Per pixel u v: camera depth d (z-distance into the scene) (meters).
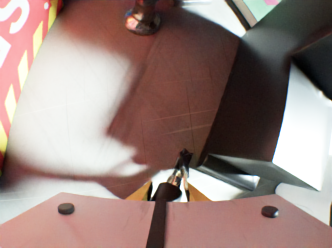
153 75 0.197
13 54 0.125
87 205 0.052
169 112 0.198
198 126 0.204
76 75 0.178
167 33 0.207
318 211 0.139
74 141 0.172
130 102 0.189
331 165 0.178
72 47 0.179
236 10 0.242
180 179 0.161
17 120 0.158
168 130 0.195
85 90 0.179
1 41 0.102
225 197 0.205
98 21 0.188
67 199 0.055
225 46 0.225
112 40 0.190
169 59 0.204
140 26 0.187
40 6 0.134
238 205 0.051
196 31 0.217
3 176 0.147
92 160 0.174
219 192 0.203
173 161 0.194
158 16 0.195
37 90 0.166
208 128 0.207
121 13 0.196
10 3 0.092
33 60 0.166
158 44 0.202
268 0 0.236
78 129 0.174
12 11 0.099
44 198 0.157
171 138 0.195
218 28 0.227
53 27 0.174
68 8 0.180
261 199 0.053
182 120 0.200
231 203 0.053
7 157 0.151
